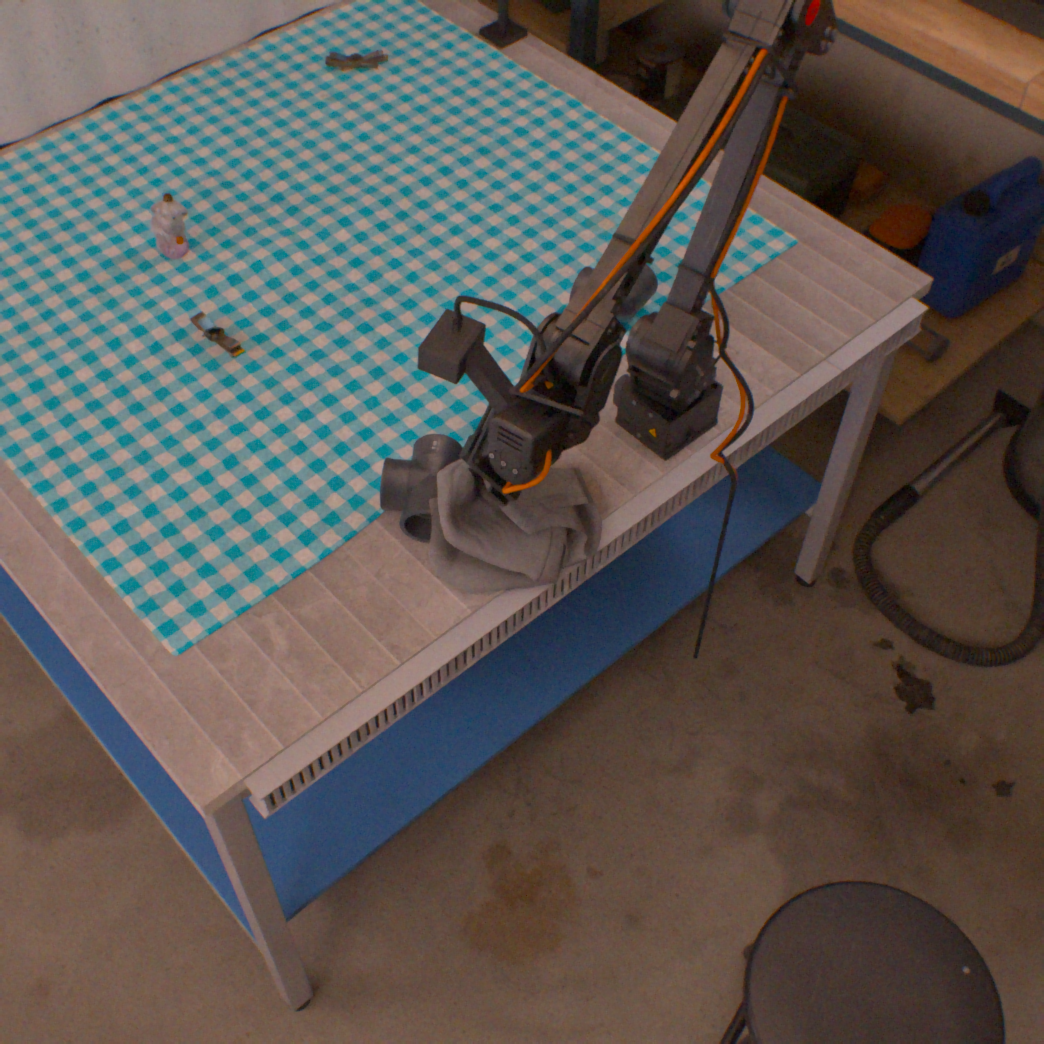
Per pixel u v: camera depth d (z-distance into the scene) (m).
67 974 1.885
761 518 2.131
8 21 1.832
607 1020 1.847
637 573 2.060
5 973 1.885
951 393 2.633
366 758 1.852
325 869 1.746
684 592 2.037
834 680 2.204
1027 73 1.762
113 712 1.897
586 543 1.476
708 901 1.958
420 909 1.948
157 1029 1.836
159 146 1.935
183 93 2.024
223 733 1.320
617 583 2.047
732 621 2.279
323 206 1.846
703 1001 1.864
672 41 2.933
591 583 2.047
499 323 1.696
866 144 2.849
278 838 1.774
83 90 1.979
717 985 1.878
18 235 1.807
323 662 1.374
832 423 2.579
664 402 1.515
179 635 1.390
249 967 1.892
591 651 1.967
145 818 2.040
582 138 1.957
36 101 1.938
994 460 2.519
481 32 2.133
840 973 1.444
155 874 1.981
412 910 1.947
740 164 1.347
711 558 2.079
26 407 1.600
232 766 1.296
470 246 1.797
